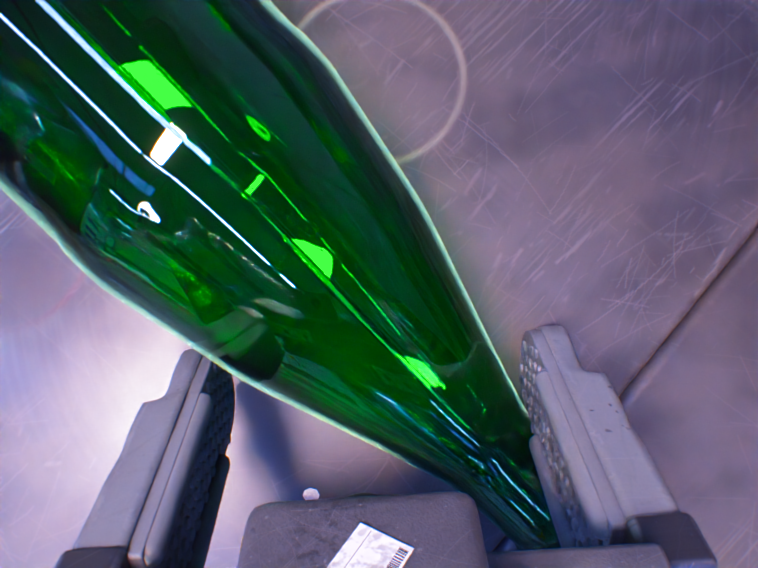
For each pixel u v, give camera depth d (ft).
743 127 0.713
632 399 0.682
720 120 0.714
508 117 0.712
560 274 0.694
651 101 0.715
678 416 0.679
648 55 0.721
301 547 0.250
